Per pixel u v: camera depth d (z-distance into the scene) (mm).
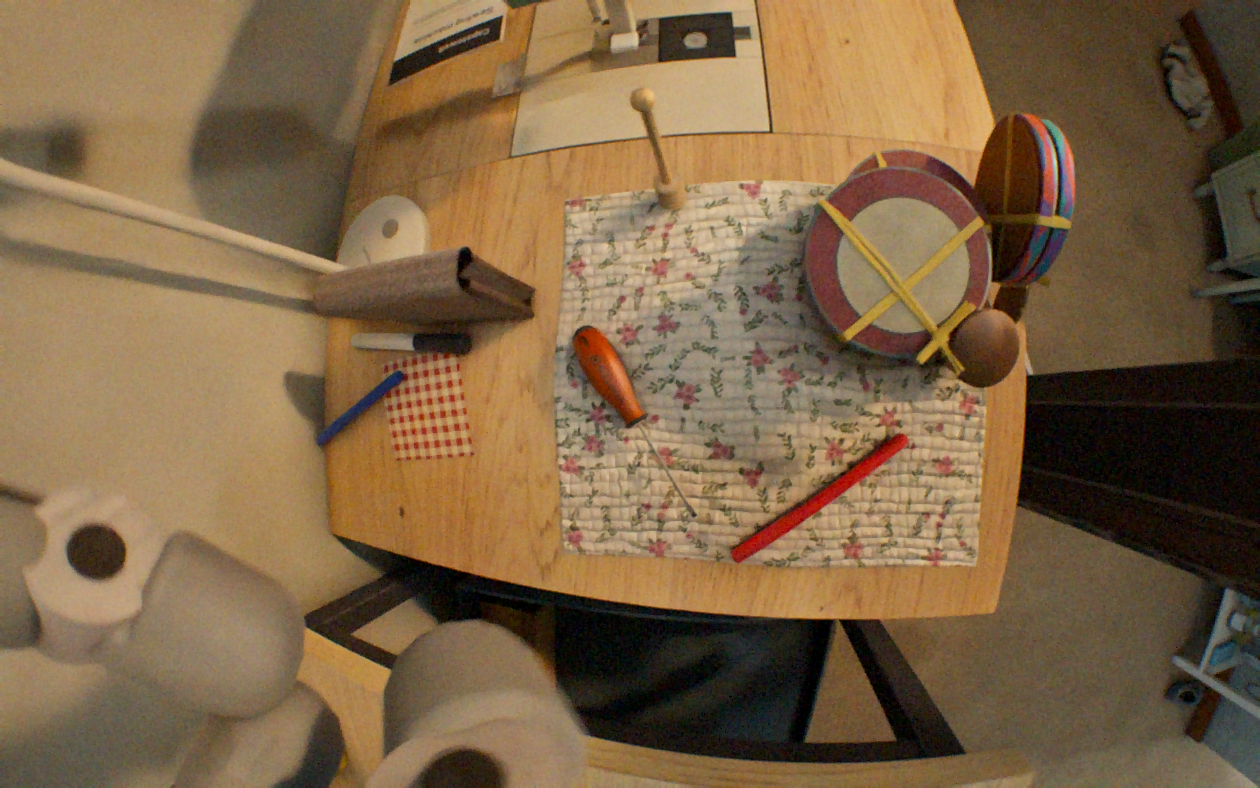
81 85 86
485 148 300
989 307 179
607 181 276
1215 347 587
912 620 878
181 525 201
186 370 209
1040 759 734
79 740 84
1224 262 509
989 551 218
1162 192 623
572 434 284
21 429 92
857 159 235
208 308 222
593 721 232
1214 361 175
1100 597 721
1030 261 150
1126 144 651
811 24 236
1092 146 694
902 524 234
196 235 169
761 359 254
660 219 267
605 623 539
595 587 283
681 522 268
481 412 301
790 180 247
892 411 235
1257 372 126
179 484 202
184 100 160
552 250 286
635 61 269
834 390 244
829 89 236
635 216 271
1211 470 161
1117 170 674
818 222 185
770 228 251
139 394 173
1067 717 721
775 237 250
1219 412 163
